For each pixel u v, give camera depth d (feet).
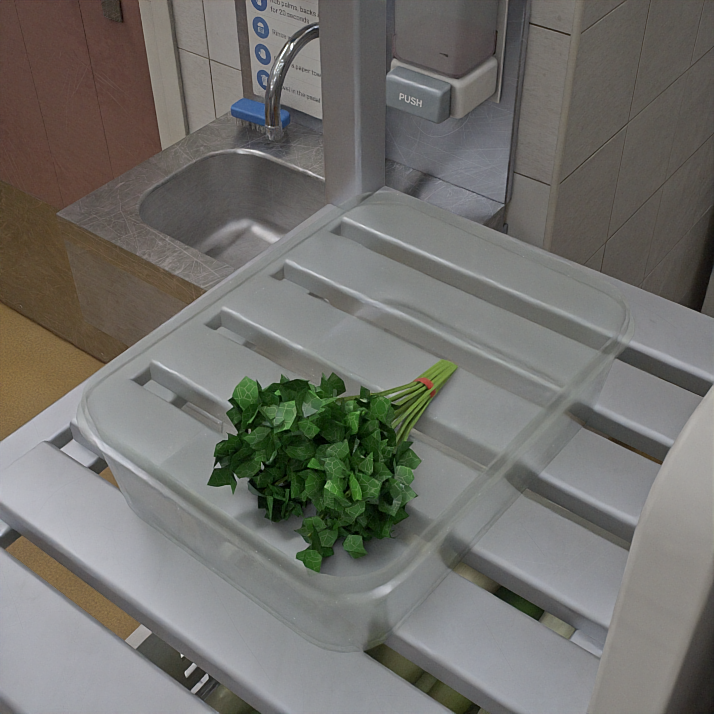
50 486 1.871
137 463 1.912
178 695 1.561
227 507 1.829
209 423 4.491
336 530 1.748
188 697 1.558
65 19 5.755
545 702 1.544
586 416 2.027
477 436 1.948
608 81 4.278
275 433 1.667
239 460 1.770
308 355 2.130
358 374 2.078
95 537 1.784
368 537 1.759
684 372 2.091
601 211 4.865
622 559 1.734
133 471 1.929
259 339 2.207
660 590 0.593
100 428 1.977
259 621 1.655
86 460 1.984
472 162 4.422
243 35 4.867
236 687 1.598
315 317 2.212
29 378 7.754
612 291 2.263
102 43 5.665
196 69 5.296
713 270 6.775
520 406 2.005
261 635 1.636
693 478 0.558
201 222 4.908
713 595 0.596
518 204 4.463
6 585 1.713
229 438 1.813
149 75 5.562
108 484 1.873
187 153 4.780
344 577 1.715
